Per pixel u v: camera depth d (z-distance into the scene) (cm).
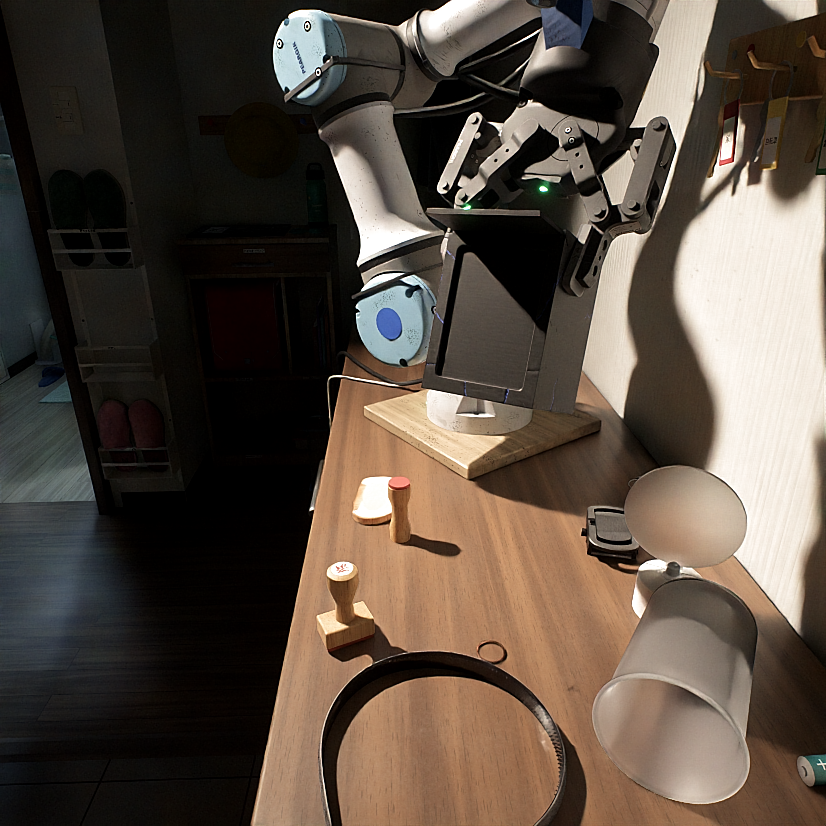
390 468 68.5
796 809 33.5
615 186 83.2
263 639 163.8
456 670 42.4
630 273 78.6
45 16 165.1
